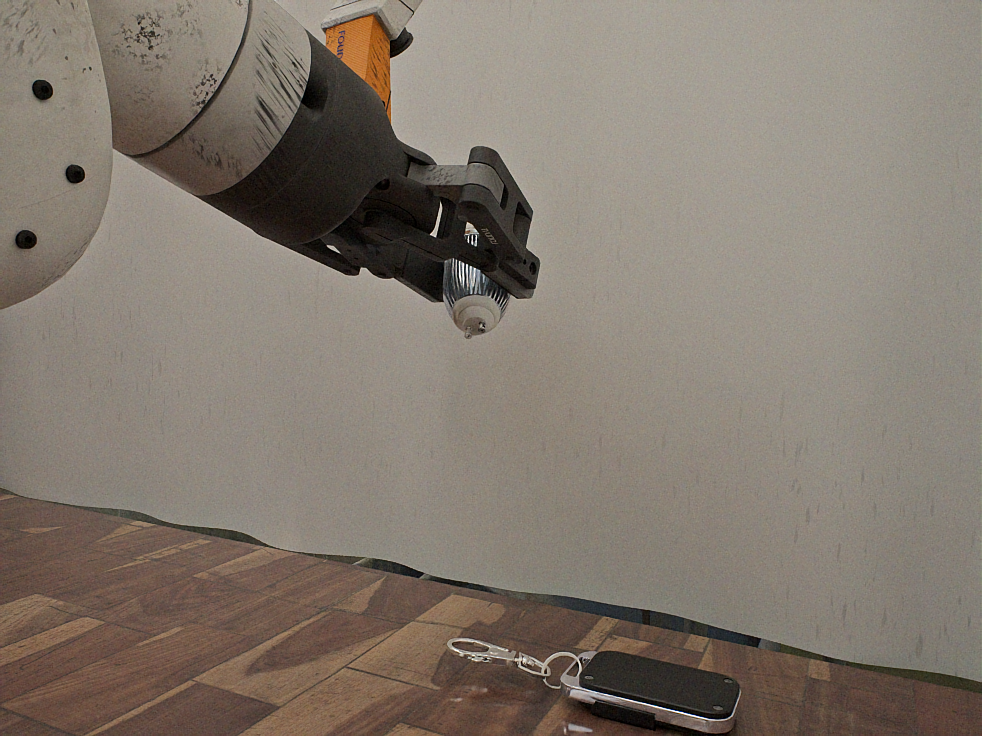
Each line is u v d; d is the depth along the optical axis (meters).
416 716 0.348
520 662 0.378
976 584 0.402
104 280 0.625
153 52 0.255
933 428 0.404
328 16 0.374
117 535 0.573
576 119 0.472
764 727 0.351
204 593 0.474
